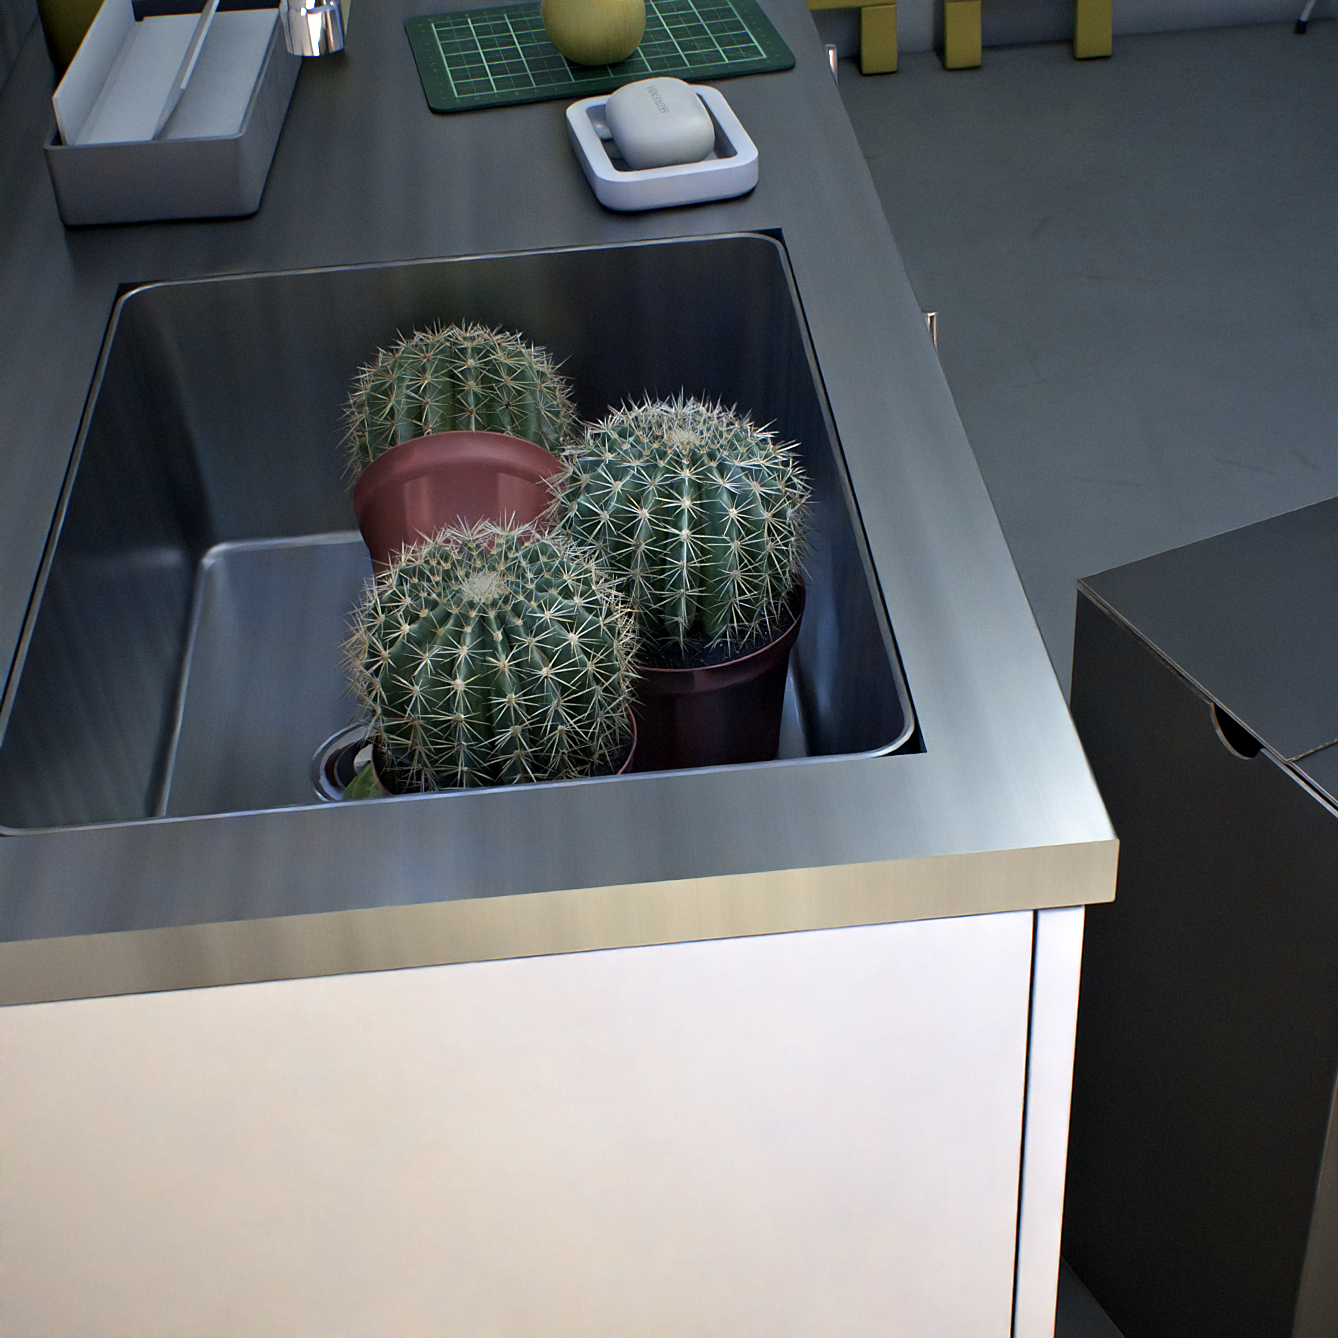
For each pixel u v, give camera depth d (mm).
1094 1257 1661
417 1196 889
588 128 1317
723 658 1039
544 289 1246
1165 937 1417
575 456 1068
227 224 1287
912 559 963
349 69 1479
